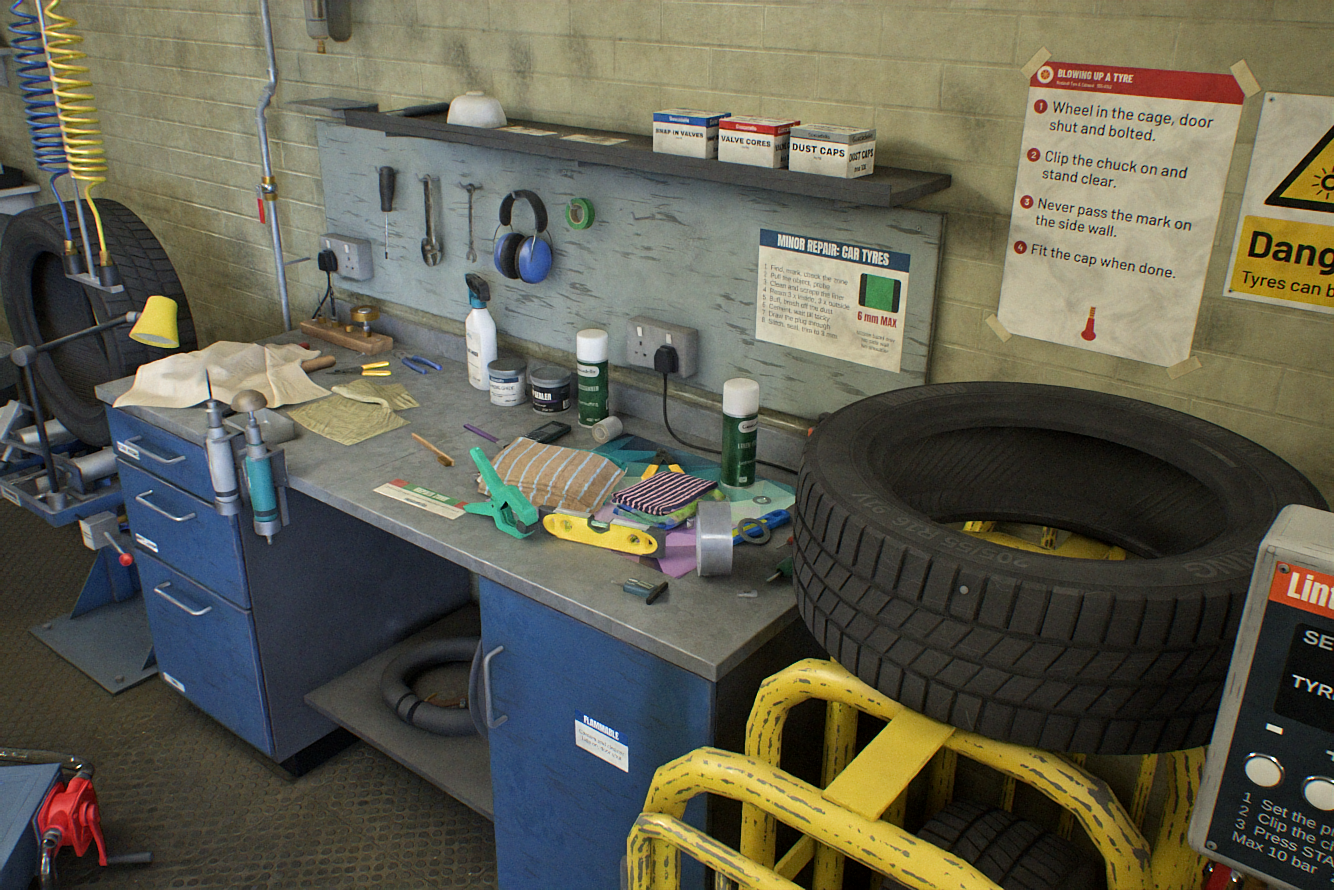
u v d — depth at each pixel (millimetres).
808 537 1359
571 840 1929
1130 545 1564
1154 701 1156
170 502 2492
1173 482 1594
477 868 2420
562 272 2398
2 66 3722
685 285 2201
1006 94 1719
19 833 2251
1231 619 1134
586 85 2222
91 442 2935
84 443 3155
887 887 1584
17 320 2991
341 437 2274
